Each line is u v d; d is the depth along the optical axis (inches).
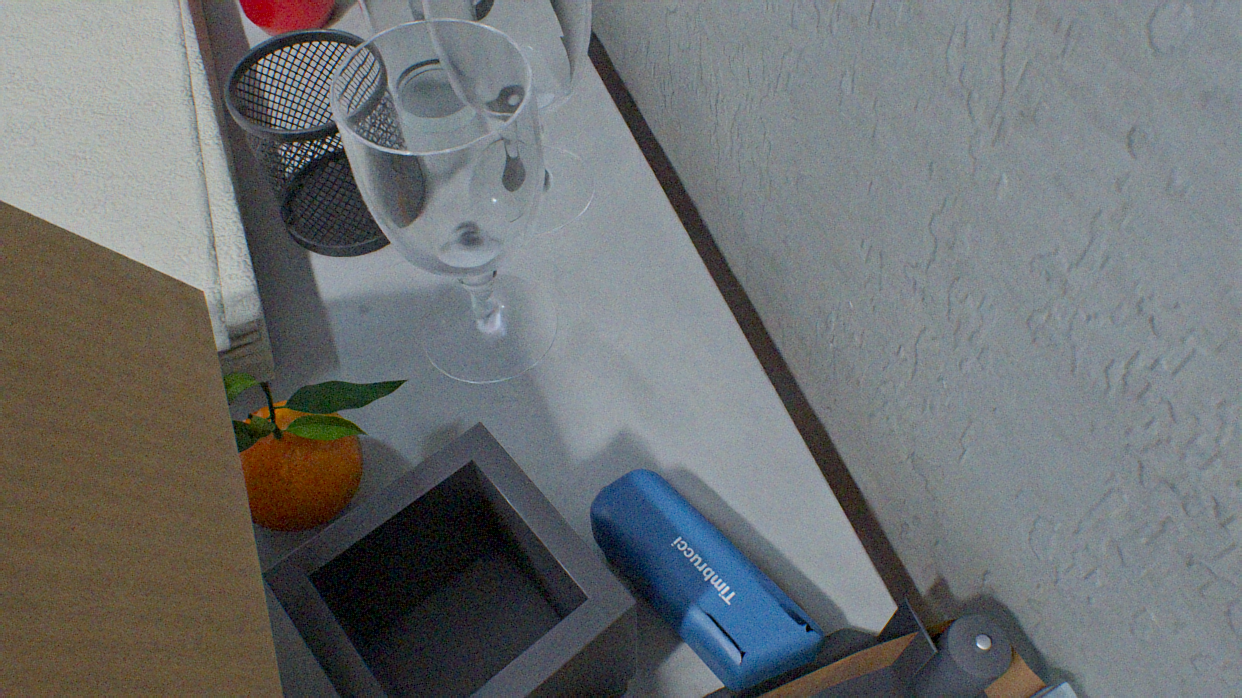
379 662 14.66
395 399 19.19
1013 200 12.25
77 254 10.06
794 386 22.14
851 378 18.88
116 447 8.90
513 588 15.29
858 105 15.25
